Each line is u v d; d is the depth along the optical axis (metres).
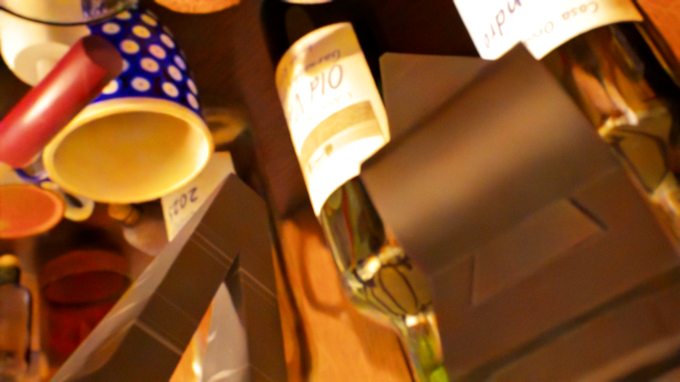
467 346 0.060
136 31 0.420
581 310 0.055
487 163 0.065
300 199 0.693
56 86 0.314
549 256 0.060
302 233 0.690
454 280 0.066
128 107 0.385
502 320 0.059
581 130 0.062
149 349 0.111
